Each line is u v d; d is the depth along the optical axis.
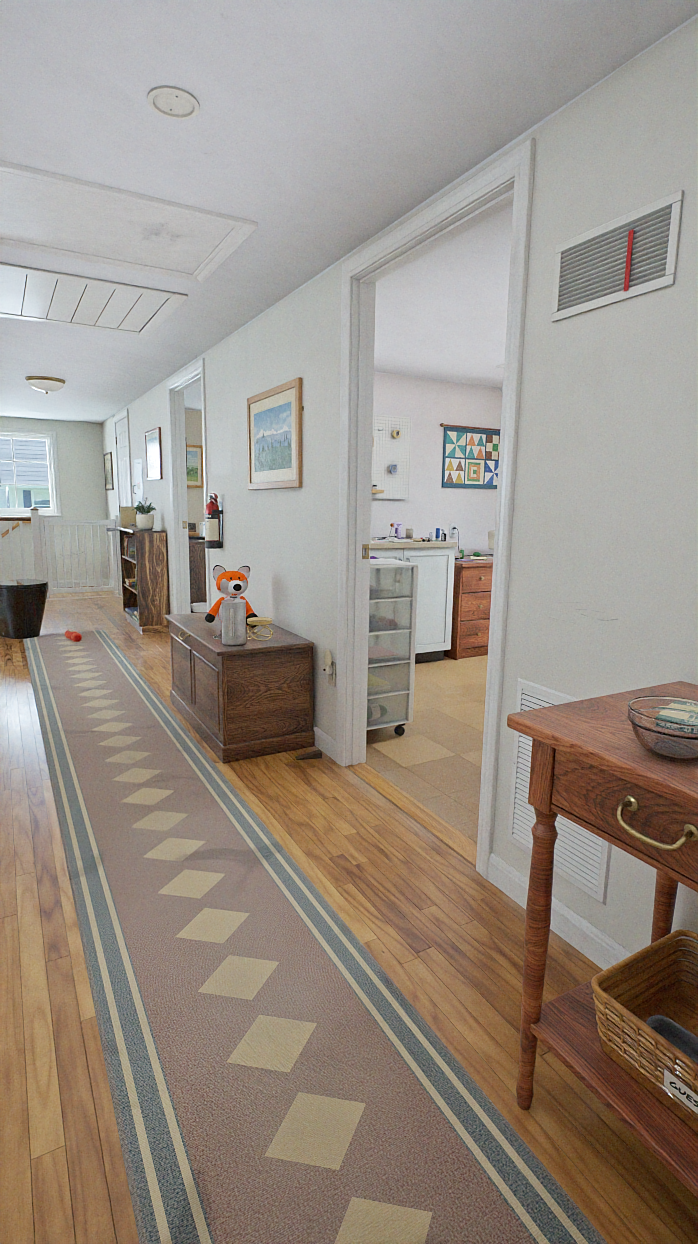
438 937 1.726
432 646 4.618
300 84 1.482
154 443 5.609
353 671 2.763
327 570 2.846
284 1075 1.300
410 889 1.938
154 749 2.981
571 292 1.562
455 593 4.737
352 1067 1.321
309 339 2.835
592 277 1.500
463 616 4.751
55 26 1.312
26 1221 1.033
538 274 1.652
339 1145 1.160
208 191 2.003
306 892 1.910
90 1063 1.323
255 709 2.879
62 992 1.512
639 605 1.461
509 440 1.766
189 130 1.674
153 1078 1.288
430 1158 1.140
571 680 1.654
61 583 8.330
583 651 1.613
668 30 1.295
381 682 3.200
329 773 2.757
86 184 1.951
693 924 1.400
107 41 1.353
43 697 3.728
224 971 1.584
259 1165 1.123
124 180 1.942
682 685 1.324
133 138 1.715
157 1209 1.051
